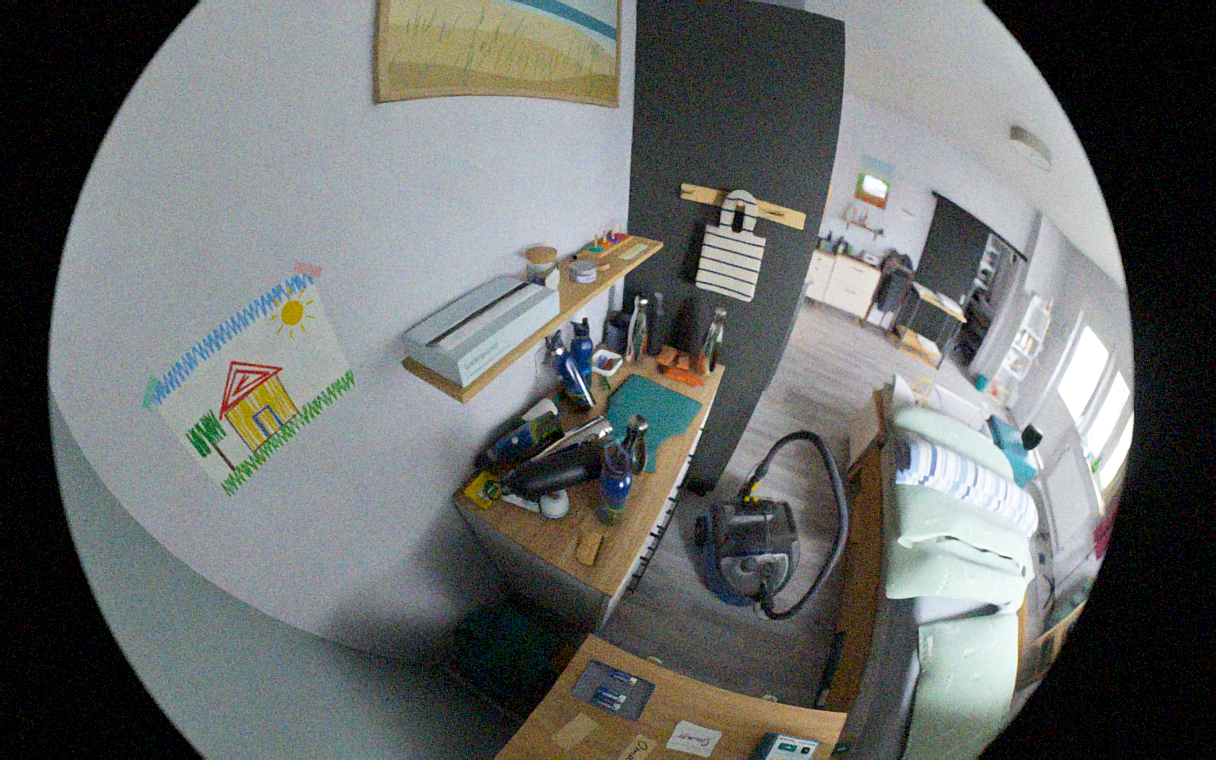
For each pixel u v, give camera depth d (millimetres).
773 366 1151
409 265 490
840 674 770
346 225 362
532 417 923
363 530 551
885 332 3300
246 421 298
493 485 818
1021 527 526
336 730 189
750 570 1096
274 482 354
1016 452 929
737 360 1223
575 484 726
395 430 577
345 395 457
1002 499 614
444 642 969
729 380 1291
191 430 212
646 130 896
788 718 324
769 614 974
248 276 256
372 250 418
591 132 755
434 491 732
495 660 1012
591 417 1010
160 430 162
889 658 573
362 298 433
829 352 2925
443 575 859
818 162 690
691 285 1154
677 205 1008
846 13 642
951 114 984
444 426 702
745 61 605
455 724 520
